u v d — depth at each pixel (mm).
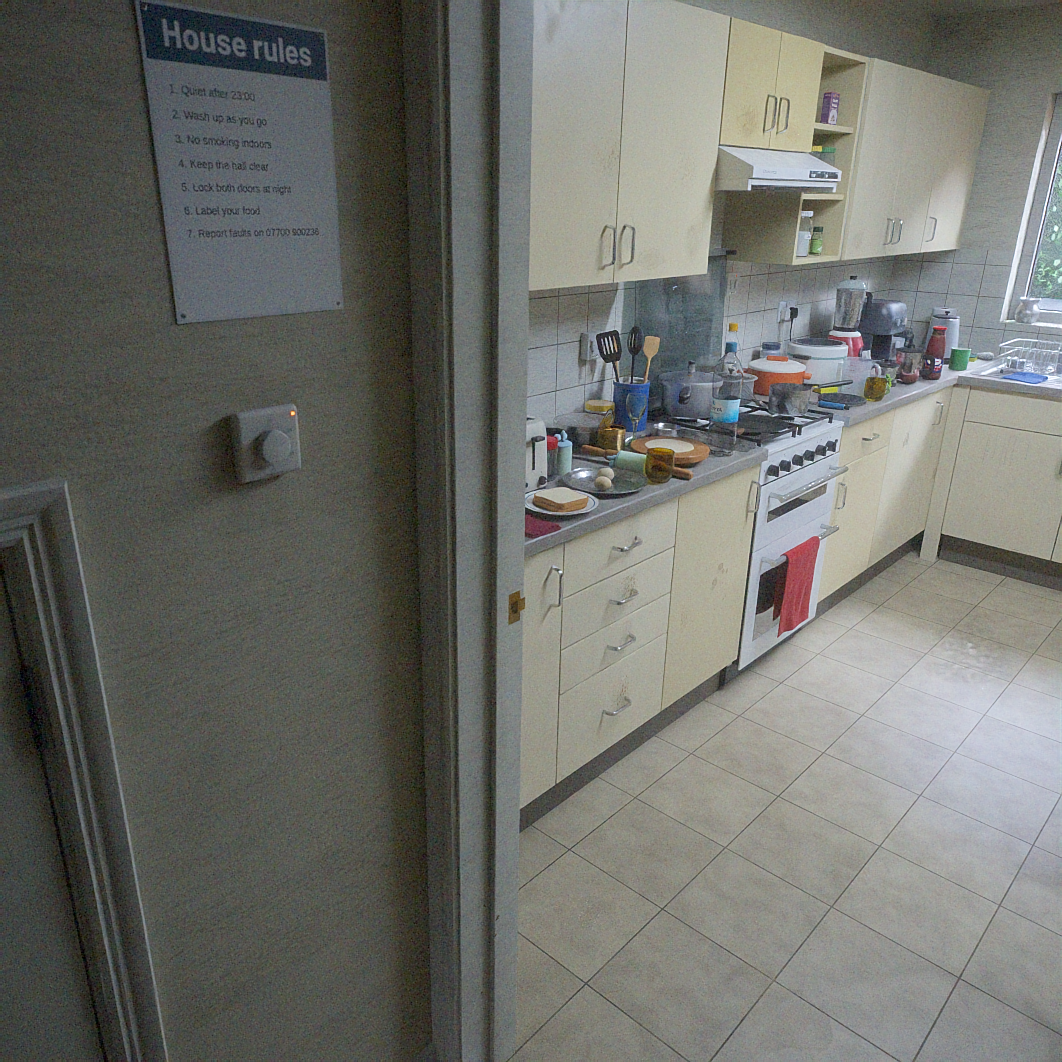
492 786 1489
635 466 2431
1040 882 2277
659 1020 1874
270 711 1178
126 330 910
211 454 1017
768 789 2606
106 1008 1108
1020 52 4016
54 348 864
